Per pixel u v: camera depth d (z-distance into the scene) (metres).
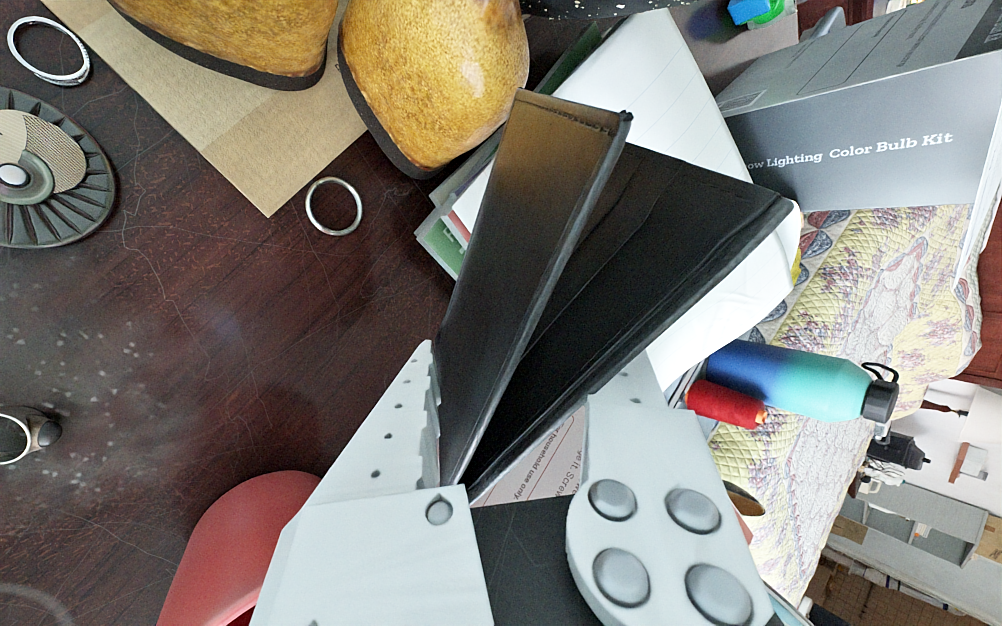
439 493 0.059
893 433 2.920
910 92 0.248
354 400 0.224
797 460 1.293
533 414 0.096
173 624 0.119
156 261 0.159
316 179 0.188
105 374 0.157
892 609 6.105
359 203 0.200
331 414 0.217
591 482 0.053
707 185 0.074
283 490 0.178
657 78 0.234
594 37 0.238
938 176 0.263
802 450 1.309
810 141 0.300
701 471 0.053
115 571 0.173
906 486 3.643
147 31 0.130
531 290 0.071
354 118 0.188
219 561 0.135
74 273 0.146
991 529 3.220
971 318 1.809
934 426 2.980
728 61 0.383
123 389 0.161
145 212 0.154
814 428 1.363
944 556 3.668
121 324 0.157
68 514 0.160
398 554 0.051
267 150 0.170
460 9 0.119
